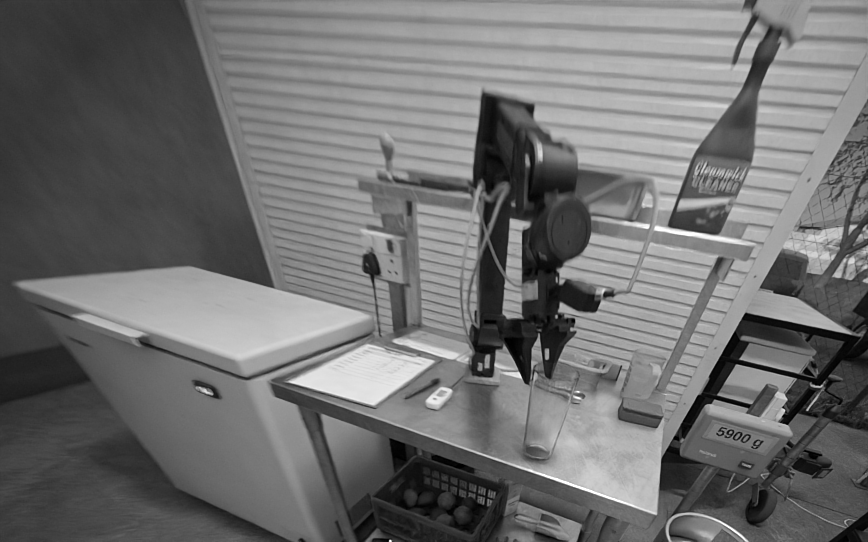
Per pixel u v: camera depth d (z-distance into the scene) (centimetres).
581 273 116.3
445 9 90.9
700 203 61.0
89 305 89.9
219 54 117.3
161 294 102.8
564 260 40.9
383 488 115.9
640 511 55.1
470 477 127.1
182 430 113.2
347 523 106.0
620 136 93.1
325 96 113.1
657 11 78.6
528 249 44.3
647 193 98.0
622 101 89.0
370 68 104.3
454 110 102.8
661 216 73.5
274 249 156.5
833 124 78.7
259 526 147.2
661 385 91.8
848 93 75.5
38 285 96.1
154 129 205.0
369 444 135.3
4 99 159.0
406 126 109.9
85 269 199.3
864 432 303.5
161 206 219.2
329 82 110.4
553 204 37.9
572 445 66.7
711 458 94.5
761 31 75.0
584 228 39.8
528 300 48.2
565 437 68.7
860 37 71.1
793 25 48.2
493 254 61.8
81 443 172.2
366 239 97.1
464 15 90.3
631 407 75.6
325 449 85.9
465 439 63.7
